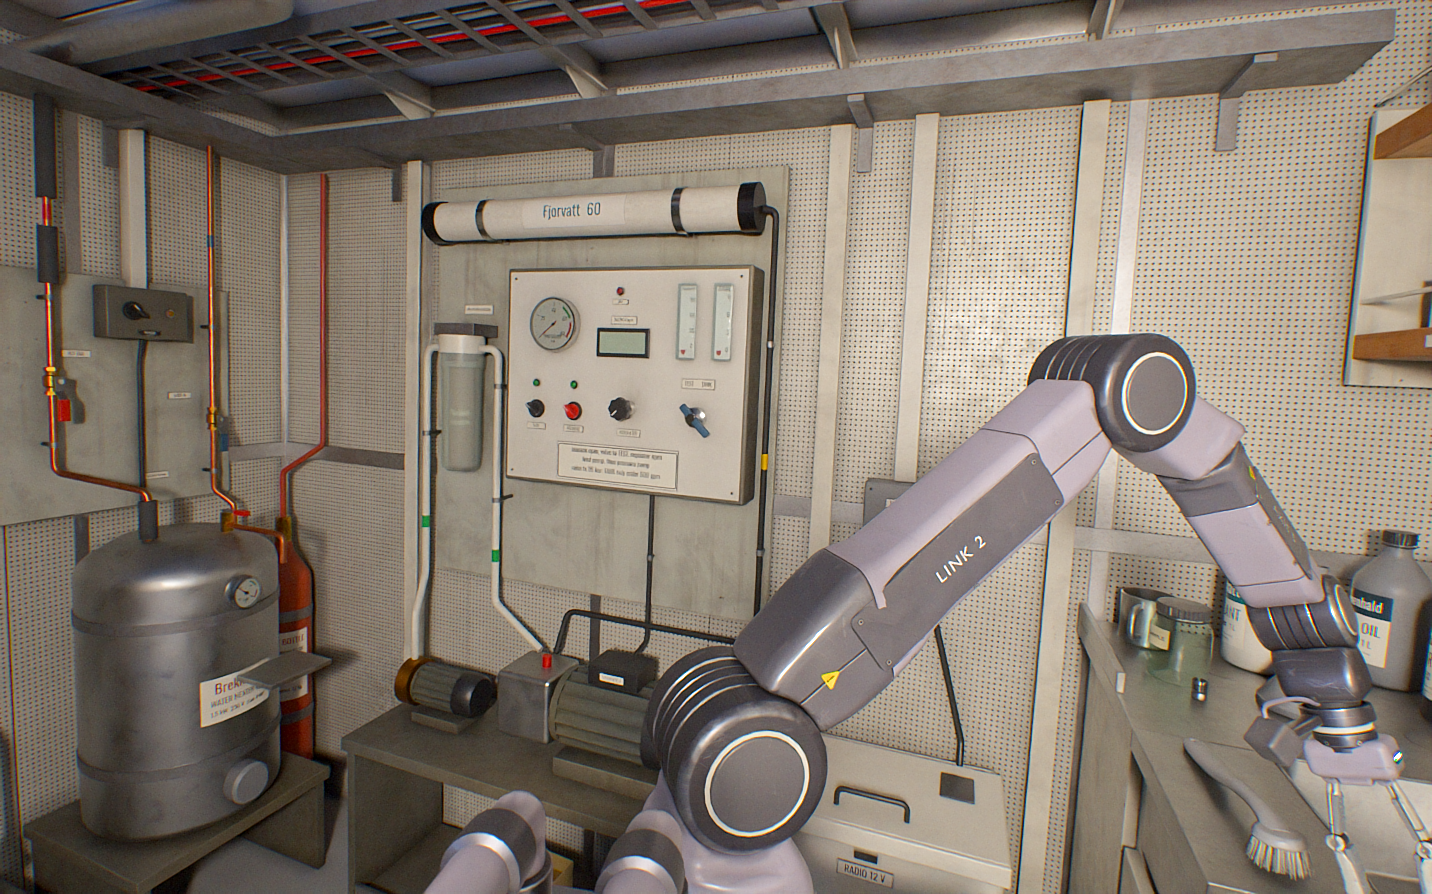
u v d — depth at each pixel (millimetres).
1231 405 1227
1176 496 526
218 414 1827
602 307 1551
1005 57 1178
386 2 1230
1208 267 1228
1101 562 1314
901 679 1466
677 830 209
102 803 1464
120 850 1463
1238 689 1024
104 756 1454
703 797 391
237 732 1565
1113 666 1023
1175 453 486
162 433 1750
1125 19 1250
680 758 395
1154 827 910
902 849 1132
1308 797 830
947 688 1405
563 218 1555
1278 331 1196
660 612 1666
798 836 1213
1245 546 526
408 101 1753
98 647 1436
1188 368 467
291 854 1828
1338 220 1157
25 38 1419
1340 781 535
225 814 1554
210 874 1762
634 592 1664
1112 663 1032
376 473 1971
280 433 2082
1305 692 544
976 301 1371
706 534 1587
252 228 1958
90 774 1465
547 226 1581
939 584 437
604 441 1568
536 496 1750
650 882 178
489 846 188
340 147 1735
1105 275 1287
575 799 1422
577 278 1570
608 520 1679
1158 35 1096
